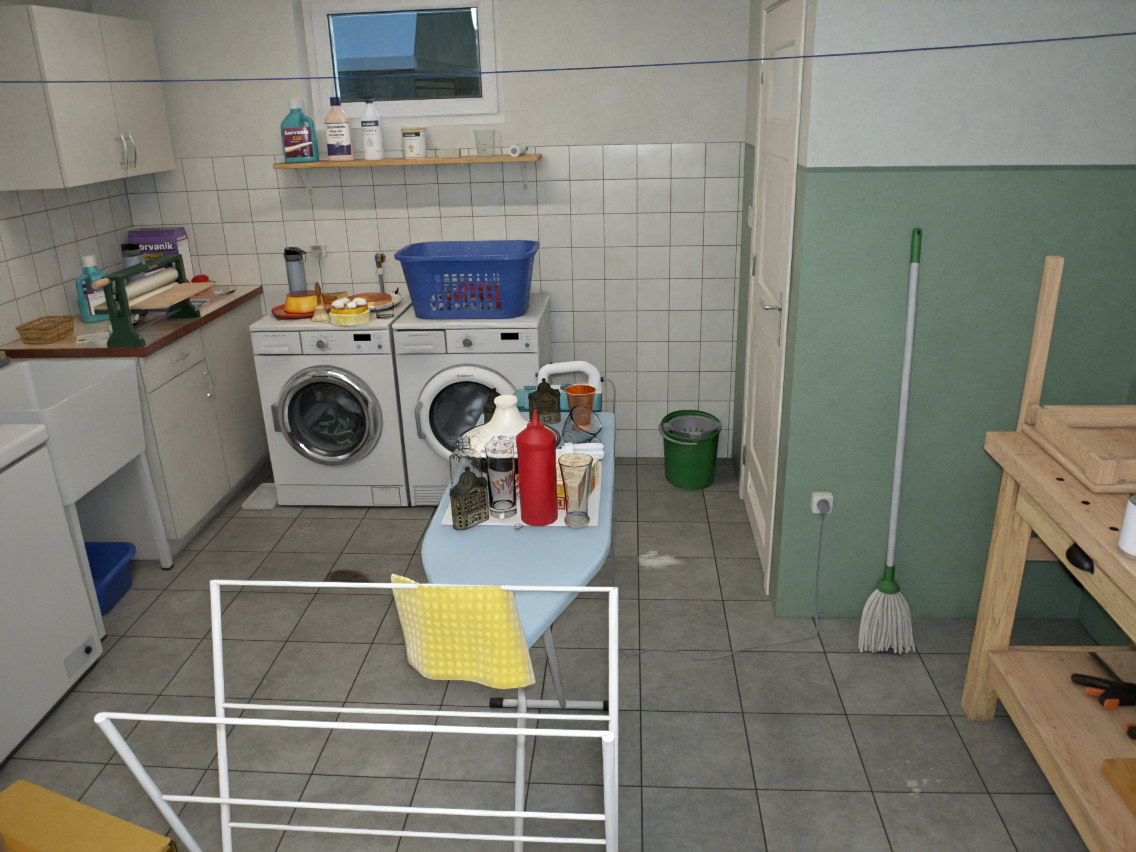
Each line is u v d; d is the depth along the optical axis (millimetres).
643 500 3805
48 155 3013
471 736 2422
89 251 3676
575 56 3600
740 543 3418
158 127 3643
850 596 2885
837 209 2429
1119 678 2164
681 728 2429
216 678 1273
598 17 3538
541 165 3775
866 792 2178
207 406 3577
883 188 2398
